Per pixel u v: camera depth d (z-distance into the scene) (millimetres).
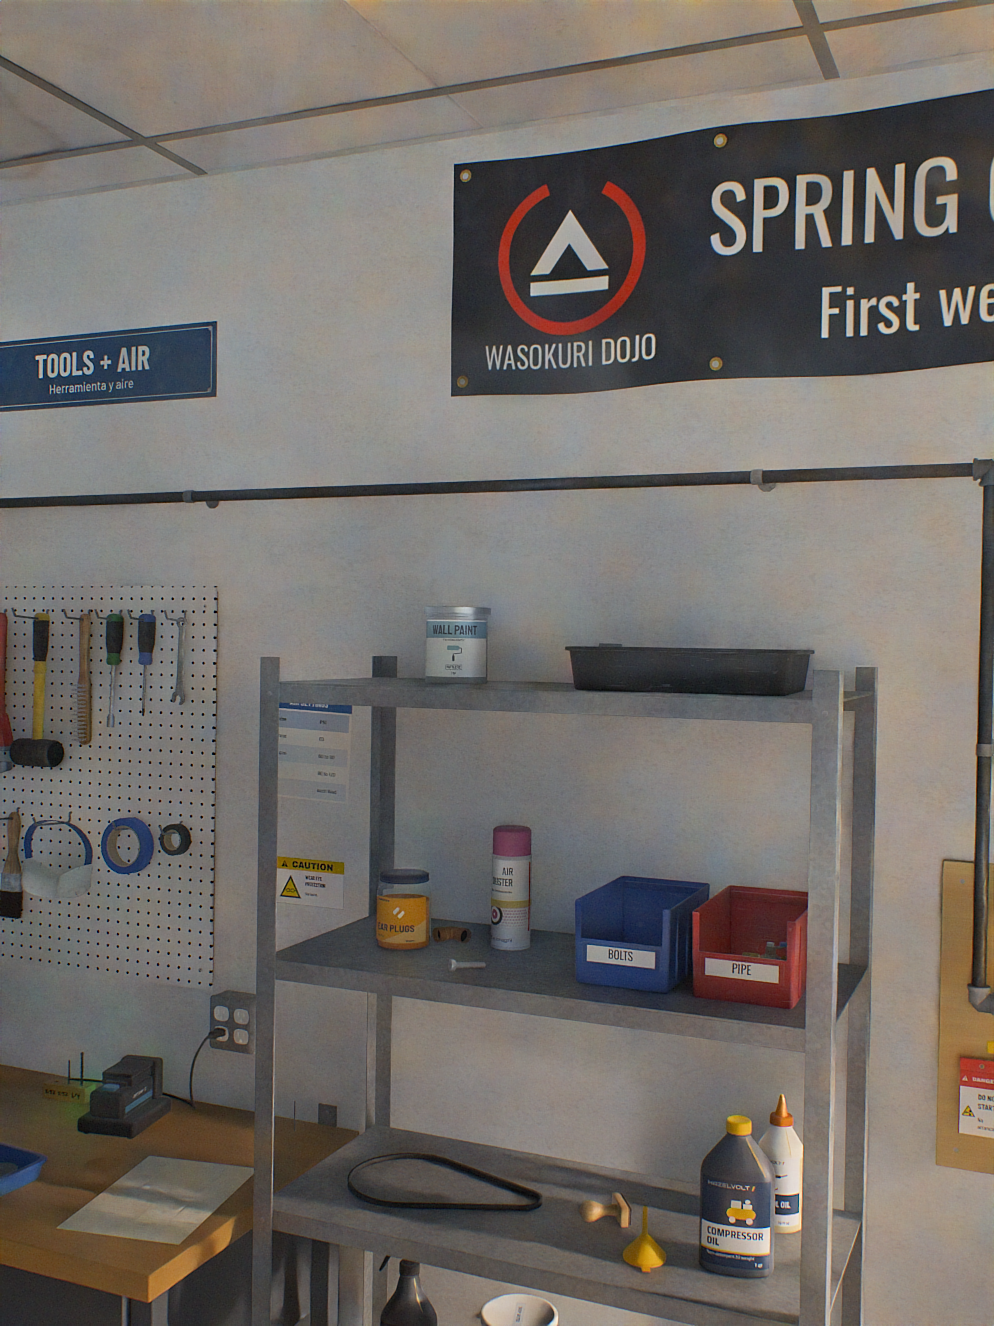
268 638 2528
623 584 2242
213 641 2552
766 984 1831
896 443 2061
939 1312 2050
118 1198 2141
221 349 2563
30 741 2678
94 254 2684
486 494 2342
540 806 2308
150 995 2649
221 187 2559
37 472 2750
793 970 1818
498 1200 2112
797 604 2126
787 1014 1798
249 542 2543
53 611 2709
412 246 2395
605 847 2261
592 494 2263
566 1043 2293
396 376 2411
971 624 2020
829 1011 1714
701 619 2189
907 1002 2064
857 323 2071
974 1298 2030
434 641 2105
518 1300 2181
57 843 2712
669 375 2199
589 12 1884
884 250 2049
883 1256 2083
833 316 2085
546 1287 1881
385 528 2424
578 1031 2284
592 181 2242
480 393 2339
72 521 2715
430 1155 2271
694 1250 1949
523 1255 1925
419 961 2060
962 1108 2003
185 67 2088
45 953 2728
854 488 2088
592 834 2270
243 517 2548
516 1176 2208
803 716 1727
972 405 2016
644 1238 1914
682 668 1859
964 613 2024
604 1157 2268
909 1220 2067
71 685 2637
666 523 2211
